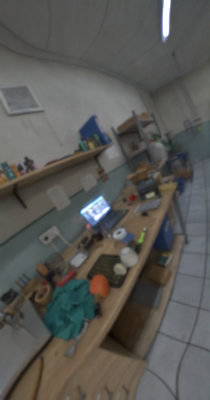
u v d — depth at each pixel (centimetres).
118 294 43.7
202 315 71.7
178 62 192.0
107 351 35.2
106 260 64.3
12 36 70.3
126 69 189.9
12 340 35.0
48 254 92.0
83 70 139.3
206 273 98.0
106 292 44.2
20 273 76.5
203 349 50.4
